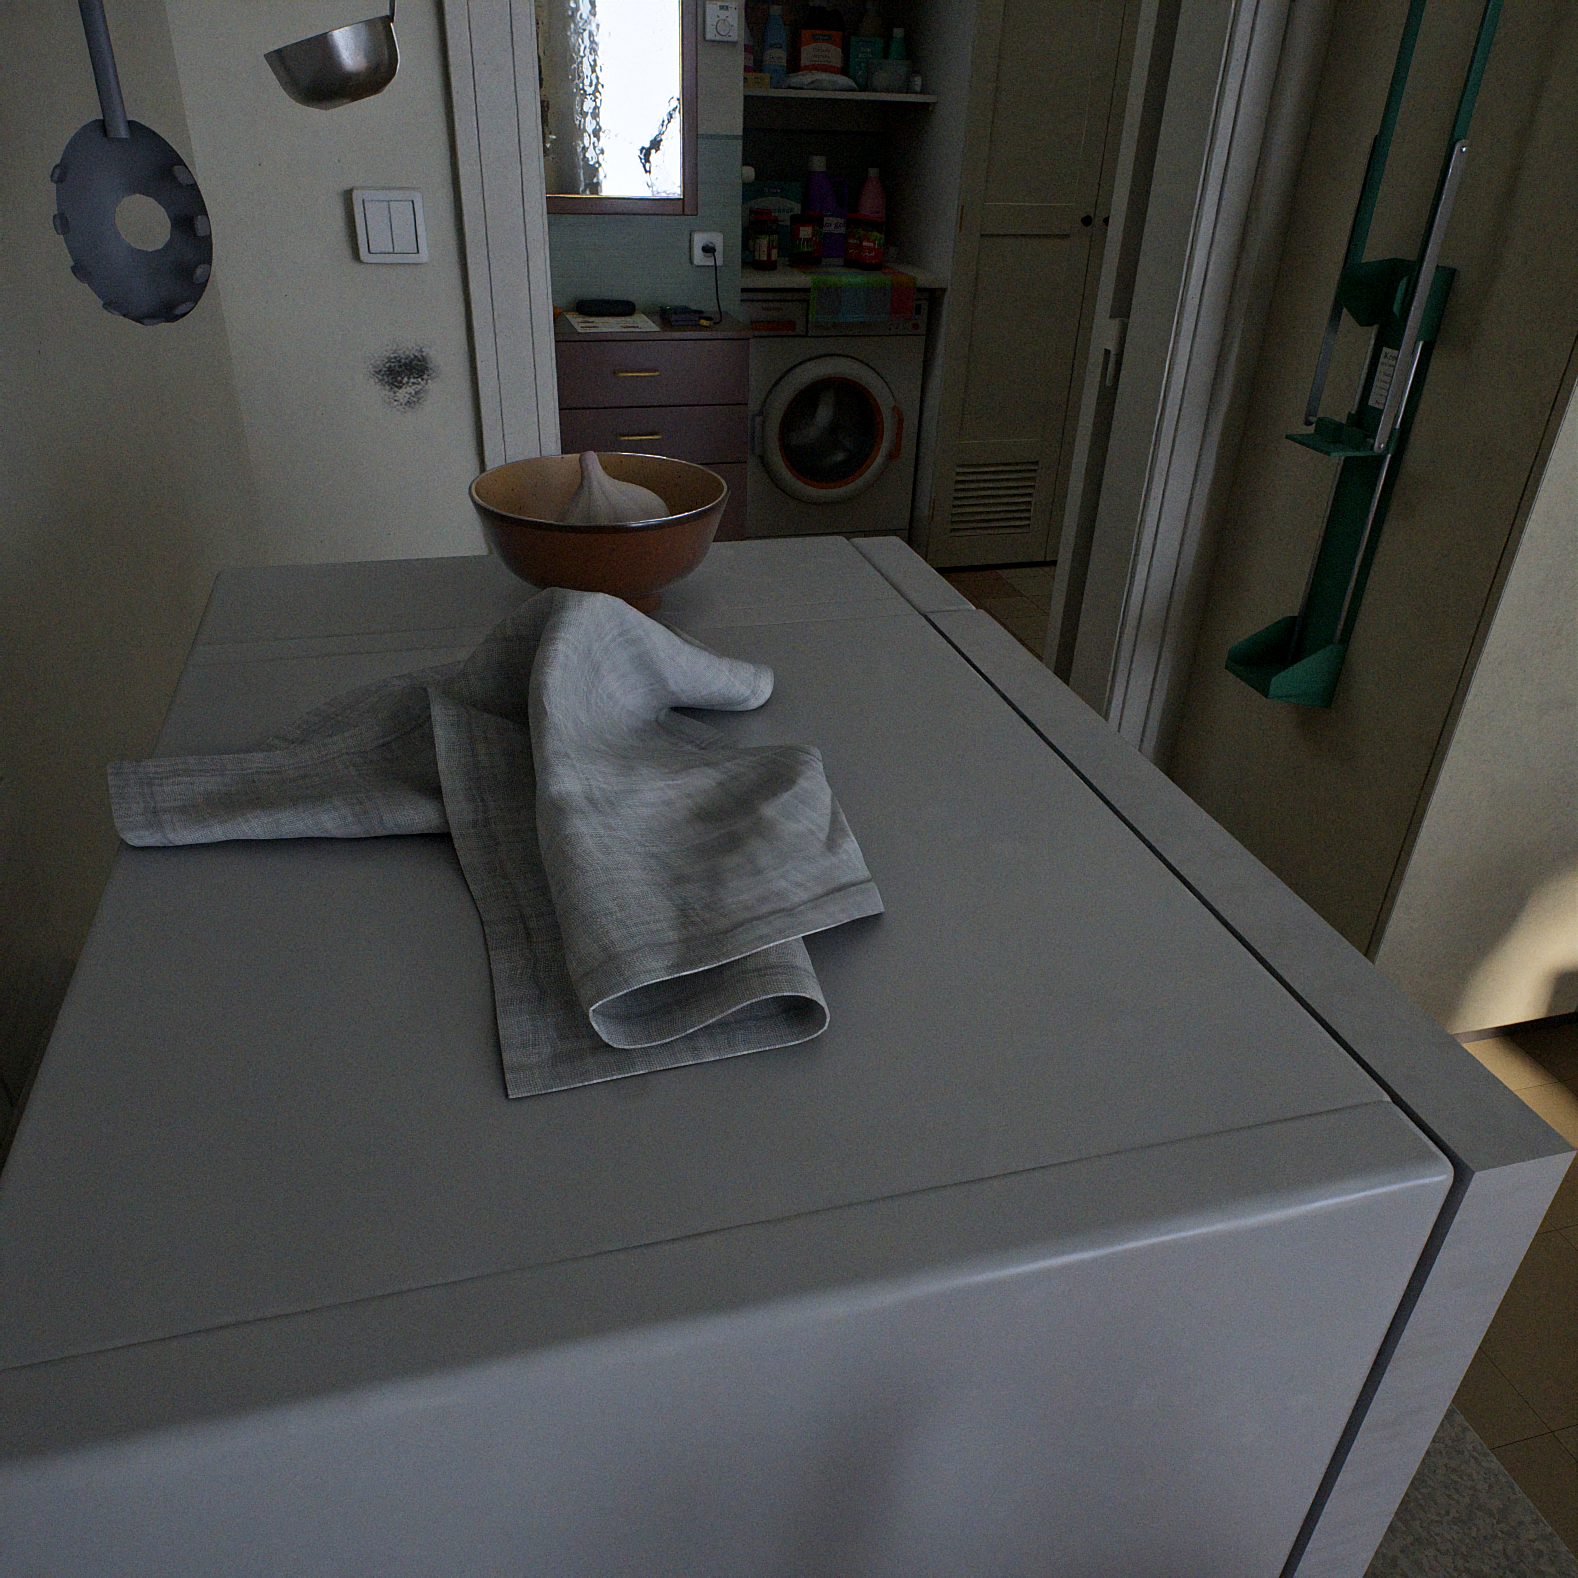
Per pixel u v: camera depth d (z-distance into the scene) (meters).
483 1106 0.274
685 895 0.319
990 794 0.404
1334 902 1.862
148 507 1.008
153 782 0.376
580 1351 0.223
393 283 1.530
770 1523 0.264
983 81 3.309
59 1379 0.213
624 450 3.226
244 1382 0.214
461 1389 0.217
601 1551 0.252
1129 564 2.024
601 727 0.396
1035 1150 0.268
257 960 0.316
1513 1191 0.278
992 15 3.235
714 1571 0.268
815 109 3.867
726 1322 0.229
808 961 0.307
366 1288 0.232
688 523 0.489
